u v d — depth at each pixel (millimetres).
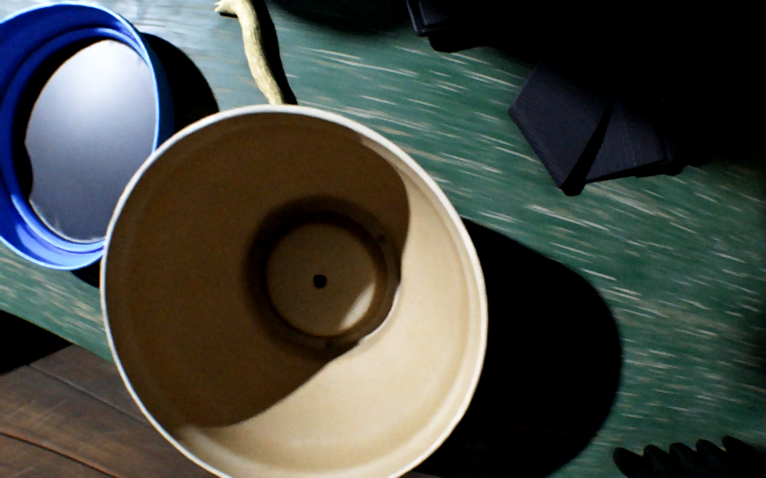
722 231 247
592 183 251
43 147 267
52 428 494
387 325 254
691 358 256
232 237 242
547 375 263
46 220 274
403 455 170
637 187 249
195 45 258
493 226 257
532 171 253
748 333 252
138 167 264
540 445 268
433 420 172
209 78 260
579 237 255
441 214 164
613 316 257
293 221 256
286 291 252
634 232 252
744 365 254
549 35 245
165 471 505
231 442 189
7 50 246
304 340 266
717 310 252
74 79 261
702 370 256
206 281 235
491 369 265
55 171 267
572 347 261
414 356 224
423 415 184
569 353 261
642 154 237
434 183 150
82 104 261
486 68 249
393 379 226
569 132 236
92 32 251
